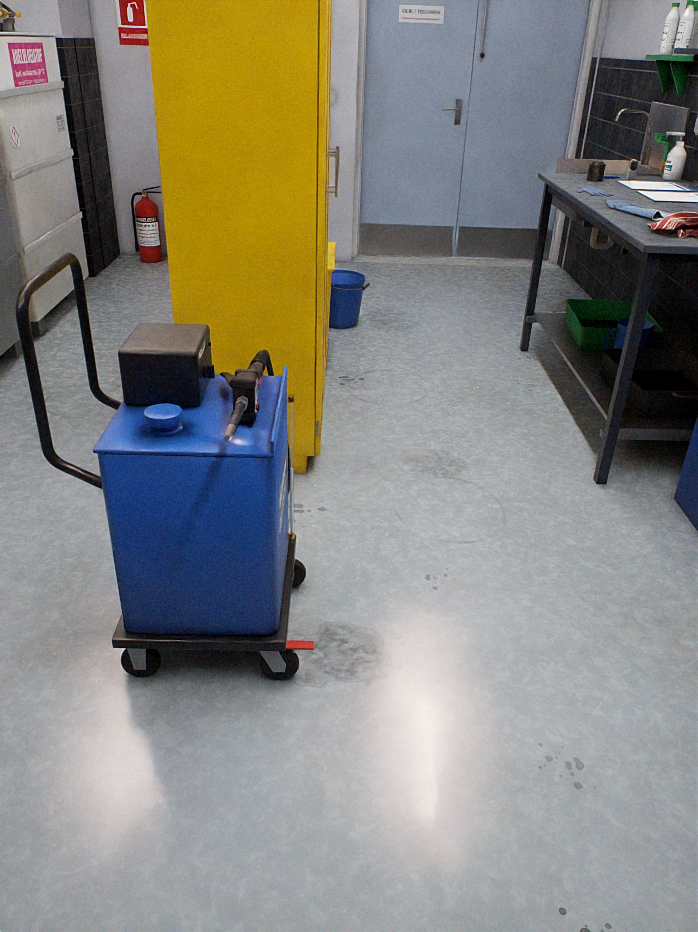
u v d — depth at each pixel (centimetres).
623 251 434.6
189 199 232.4
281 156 226.4
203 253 240.7
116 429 163.9
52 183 403.6
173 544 167.9
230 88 217.2
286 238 238.5
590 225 392.0
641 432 276.4
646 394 277.2
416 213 558.3
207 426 166.6
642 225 262.1
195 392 172.4
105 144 511.4
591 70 502.6
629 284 430.5
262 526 165.7
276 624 181.7
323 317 293.7
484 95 519.3
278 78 216.0
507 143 534.7
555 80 515.0
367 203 554.4
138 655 185.2
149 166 522.0
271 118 221.2
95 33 481.9
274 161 227.1
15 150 357.0
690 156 358.9
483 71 512.0
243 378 164.2
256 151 225.7
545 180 352.7
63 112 416.8
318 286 246.5
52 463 160.6
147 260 532.6
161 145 224.6
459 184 548.3
